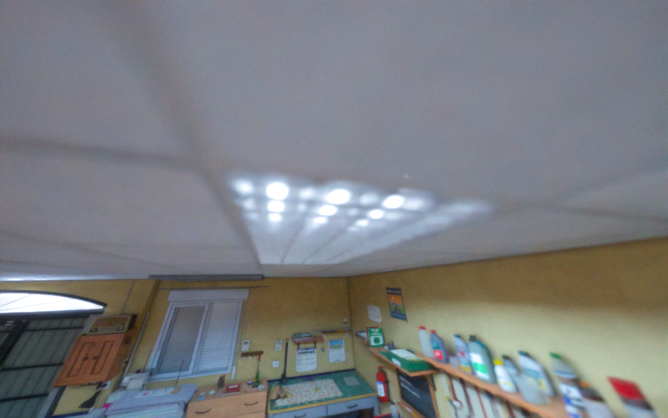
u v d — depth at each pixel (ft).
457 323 4.801
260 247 2.725
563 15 0.367
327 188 1.096
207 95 0.504
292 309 10.337
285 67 0.443
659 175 0.947
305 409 6.863
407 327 6.468
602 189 1.081
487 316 4.168
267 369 8.837
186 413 6.739
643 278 2.473
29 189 0.946
